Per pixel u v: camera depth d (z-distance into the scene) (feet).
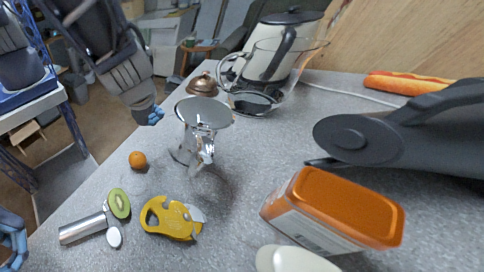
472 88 0.598
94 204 1.190
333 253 0.676
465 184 0.792
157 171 1.263
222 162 1.189
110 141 5.148
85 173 3.846
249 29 4.855
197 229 0.920
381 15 1.343
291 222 0.751
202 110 1.008
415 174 0.875
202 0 5.929
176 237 0.877
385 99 1.245
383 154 0.724
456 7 1.131
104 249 0.967
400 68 1.406
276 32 1.405
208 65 2.300
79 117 6.635
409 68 1.376
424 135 0.670
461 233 0.695
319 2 3.695
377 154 0.740
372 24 1.393
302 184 0.704
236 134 1.338
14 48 1.248
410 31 1.291
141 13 6.935
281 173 1.039
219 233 0.892
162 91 6.563
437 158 0.663
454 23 1.162
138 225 1.018
